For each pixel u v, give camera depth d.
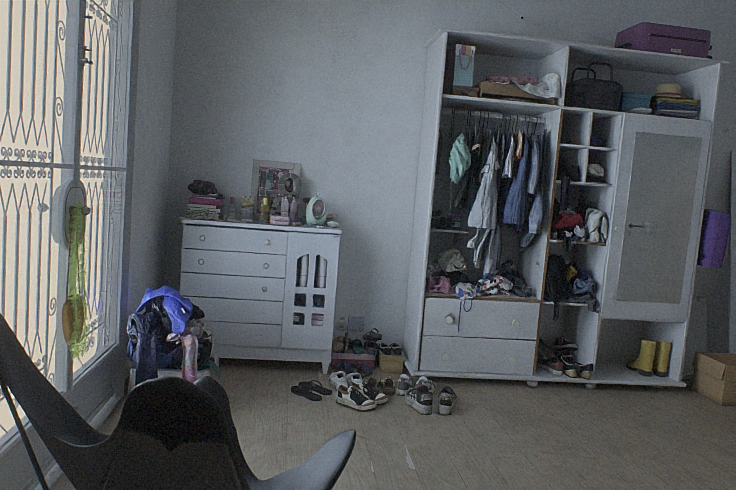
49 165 2.187
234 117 4.171
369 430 3.170
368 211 4.341
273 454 2.807
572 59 4.250
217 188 4.206
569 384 4.241
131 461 1.178
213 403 1.052
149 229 3.712
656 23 4.024
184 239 3.820
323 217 4.048
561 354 4.421
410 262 4.374
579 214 4.078
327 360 4.022
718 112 4.567
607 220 4.073
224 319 3.900
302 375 3.975
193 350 3.110
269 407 3.376
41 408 1.543
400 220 4.374
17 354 1.547
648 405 3.924
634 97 4.133
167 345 3.222
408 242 4.397
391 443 3.031
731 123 4.588
